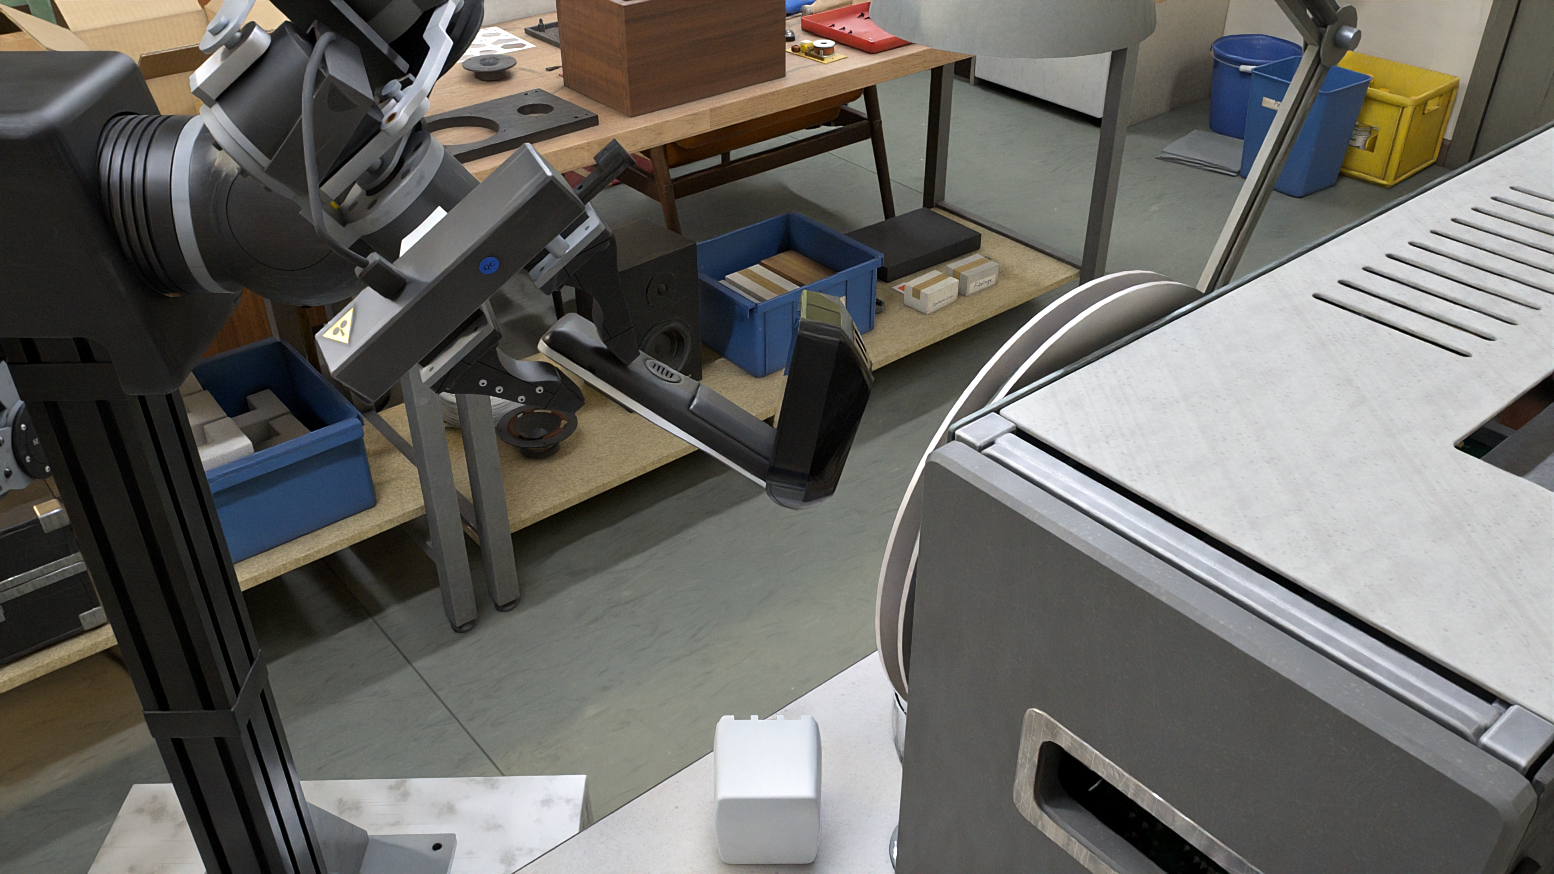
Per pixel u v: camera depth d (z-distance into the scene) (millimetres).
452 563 2041
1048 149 3964
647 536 2342
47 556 1671
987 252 3027
